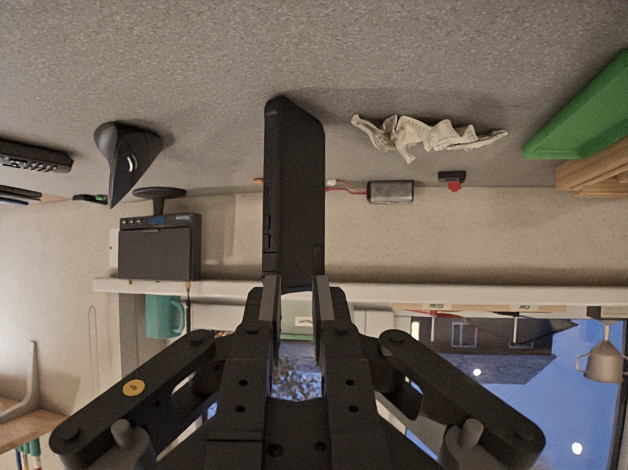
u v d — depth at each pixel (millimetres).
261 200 663
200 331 120
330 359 101
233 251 679
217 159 448
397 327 772
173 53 207
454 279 578
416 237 593
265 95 272
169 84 247
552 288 493
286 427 86
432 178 526
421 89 252
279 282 152
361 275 618
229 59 217
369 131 320
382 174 516
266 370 96
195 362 108
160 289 665
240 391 89
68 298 795
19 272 845
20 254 843
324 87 257
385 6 163
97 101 265
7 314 862
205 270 695
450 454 85
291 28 185
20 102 251
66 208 794
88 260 775
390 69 227
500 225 557
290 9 169
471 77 227
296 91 265
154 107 286
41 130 314
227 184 593
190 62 219
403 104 281
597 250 514
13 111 265
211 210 690
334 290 154
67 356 800
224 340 124
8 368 867
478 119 298
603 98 222
